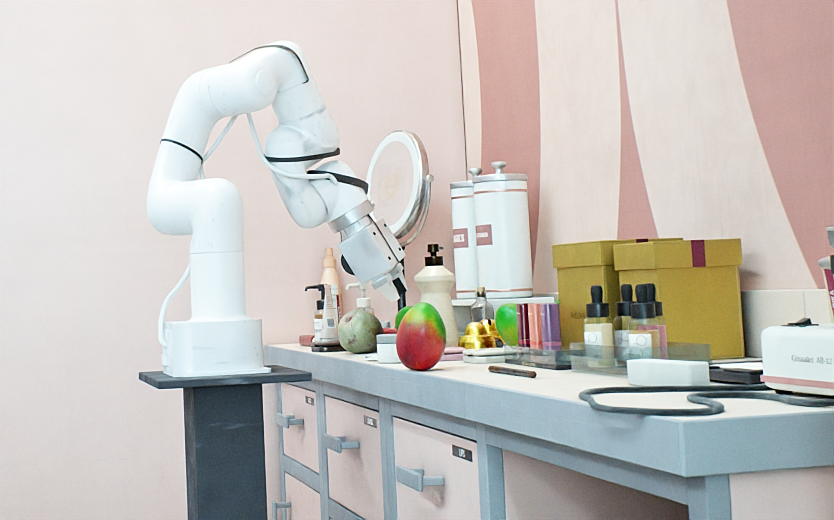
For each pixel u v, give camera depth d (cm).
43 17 256.2
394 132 252.9
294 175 200.4
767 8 160.5
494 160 253.8
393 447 179.0
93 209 254.4
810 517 98.2
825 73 149.2
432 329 161.0
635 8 194.8
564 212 222.0
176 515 251.8
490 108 255.2
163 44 259.9
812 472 98.6
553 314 161.0
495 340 199.6
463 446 150.8
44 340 250.4
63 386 250.3
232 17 263.0
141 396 252.7
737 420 97.0
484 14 257.1
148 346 253.9
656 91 189.1
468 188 235.4
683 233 182.4
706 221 176.2
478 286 233.5
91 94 256.5
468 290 234.4
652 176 191.0
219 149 260.0
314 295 260.7
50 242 252.4
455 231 237.5
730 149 169.8
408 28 269.4
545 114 228.9
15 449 247.6
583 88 213.4
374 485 189.0
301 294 260.2
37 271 251.4
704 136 176.2
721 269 161.7
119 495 250.2
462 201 236.0
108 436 250.9
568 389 127.8
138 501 250.8
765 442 97.3
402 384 166.1
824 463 98.0
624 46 198.7
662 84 187.3
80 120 255.6
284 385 251.1
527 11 235.7
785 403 105.6
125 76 258.0
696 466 96.1
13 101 253.6
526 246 223.6
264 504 181.9
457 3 272.5
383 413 182.8
